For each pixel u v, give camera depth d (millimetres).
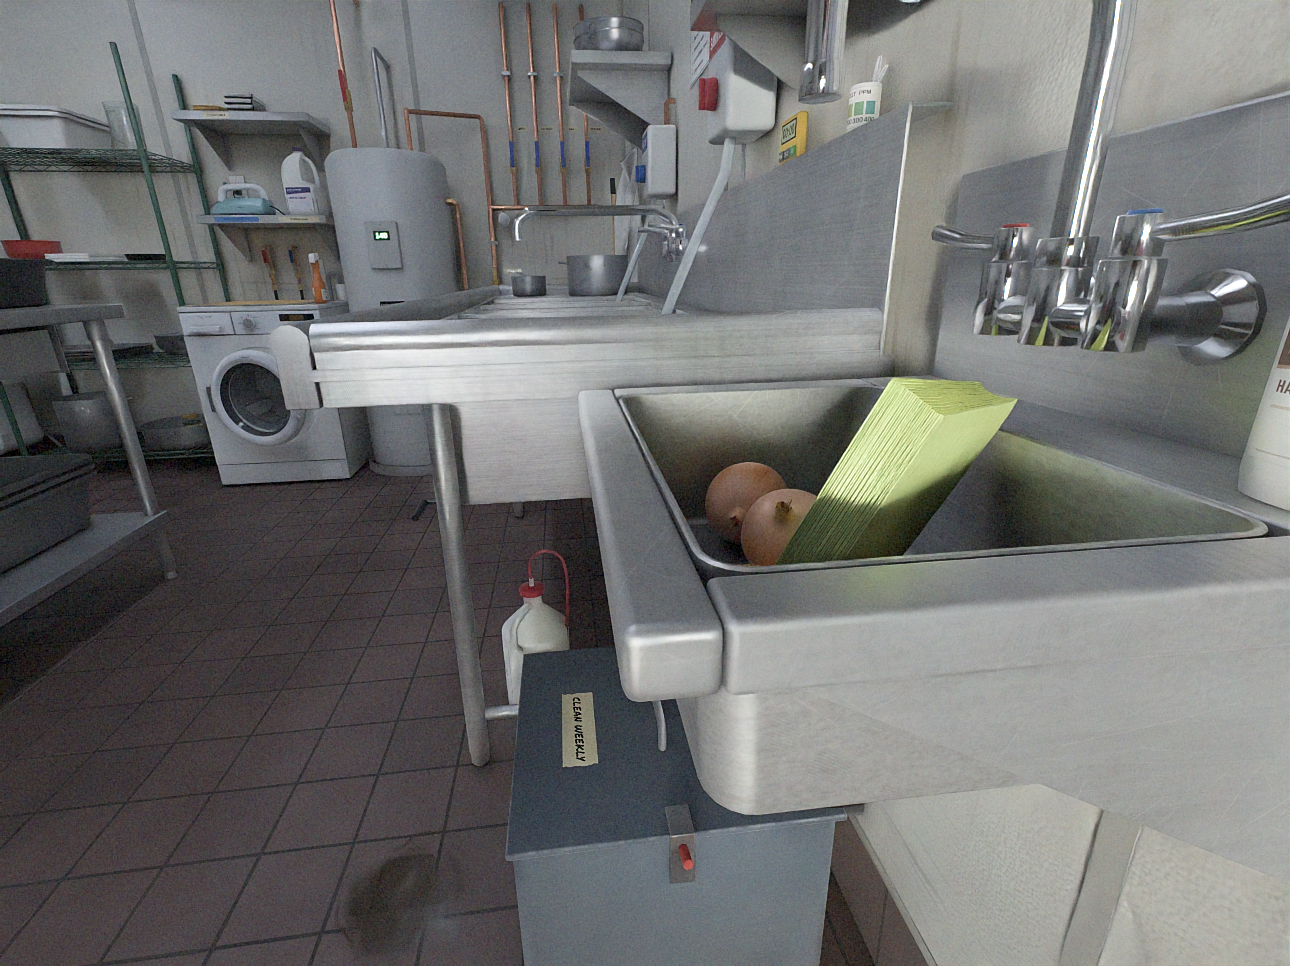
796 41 928
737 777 274
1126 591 214
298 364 610
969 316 572
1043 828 548
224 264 3221
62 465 1793
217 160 3069
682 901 794
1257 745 251
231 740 1352
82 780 1256
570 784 826
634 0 2658
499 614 1824
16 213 3021
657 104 2026
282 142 3076
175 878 1047
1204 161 362
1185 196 374
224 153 3032
